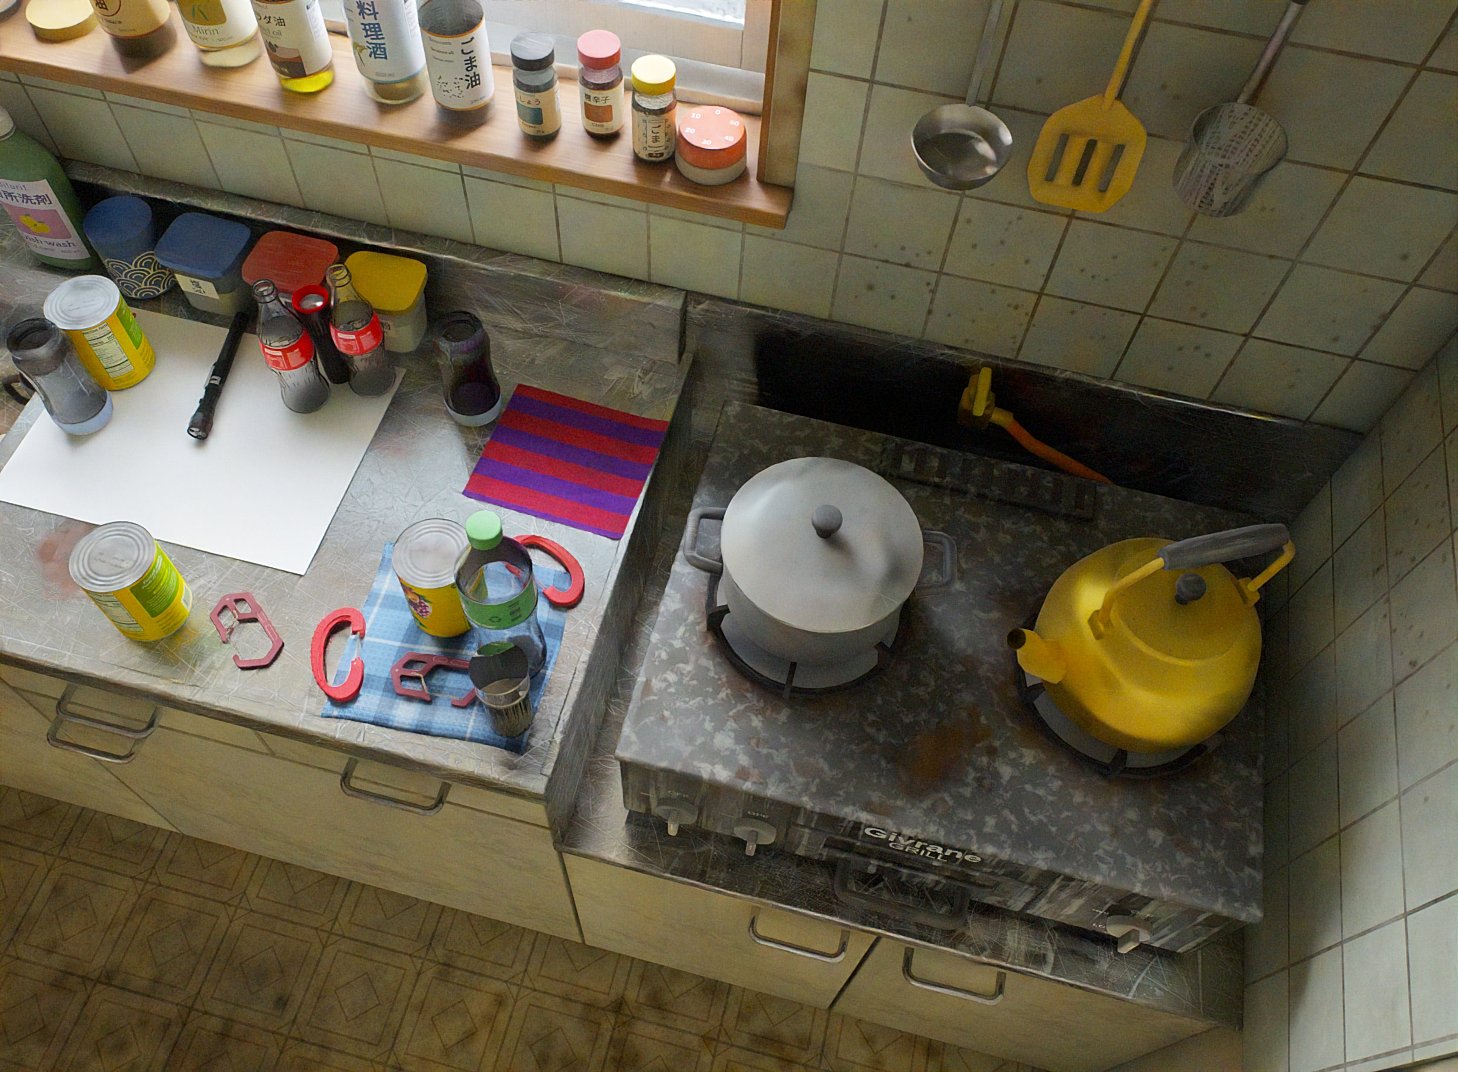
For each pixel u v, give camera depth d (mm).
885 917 1203
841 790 1081
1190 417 1230
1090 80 946
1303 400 1180
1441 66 866
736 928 1384
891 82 993
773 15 975
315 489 1236
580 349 1347
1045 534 1230
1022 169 1034
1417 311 1055
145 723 1279
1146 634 990
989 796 1082
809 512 1068
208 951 1758
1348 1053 954
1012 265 1128
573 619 1170
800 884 1217
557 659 1147
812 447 1278
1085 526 1237
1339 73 890
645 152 1118
